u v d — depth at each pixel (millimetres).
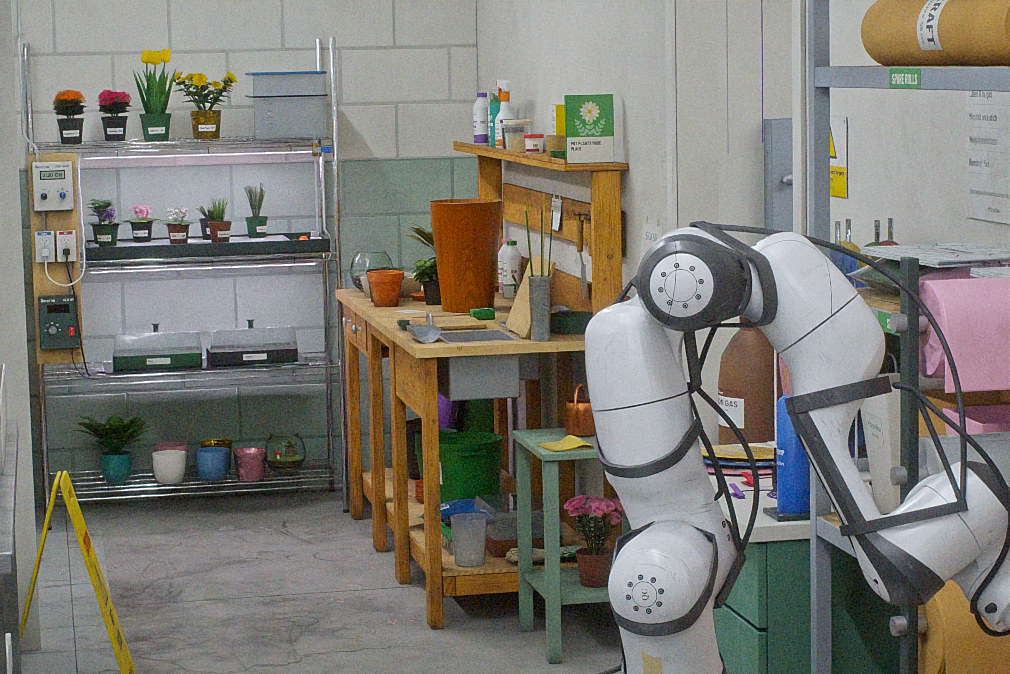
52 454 9127
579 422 6801
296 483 9339
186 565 8019
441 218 7805
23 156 8968
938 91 4561
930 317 2540
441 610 7039
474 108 8569
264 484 9311
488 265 7840
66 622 7228
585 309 7524
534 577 6891
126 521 8817
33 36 8922
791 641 4155
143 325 9139
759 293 2469
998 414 3634
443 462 7824
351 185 9241
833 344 2454
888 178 4852
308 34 9135
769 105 6484
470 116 9307
